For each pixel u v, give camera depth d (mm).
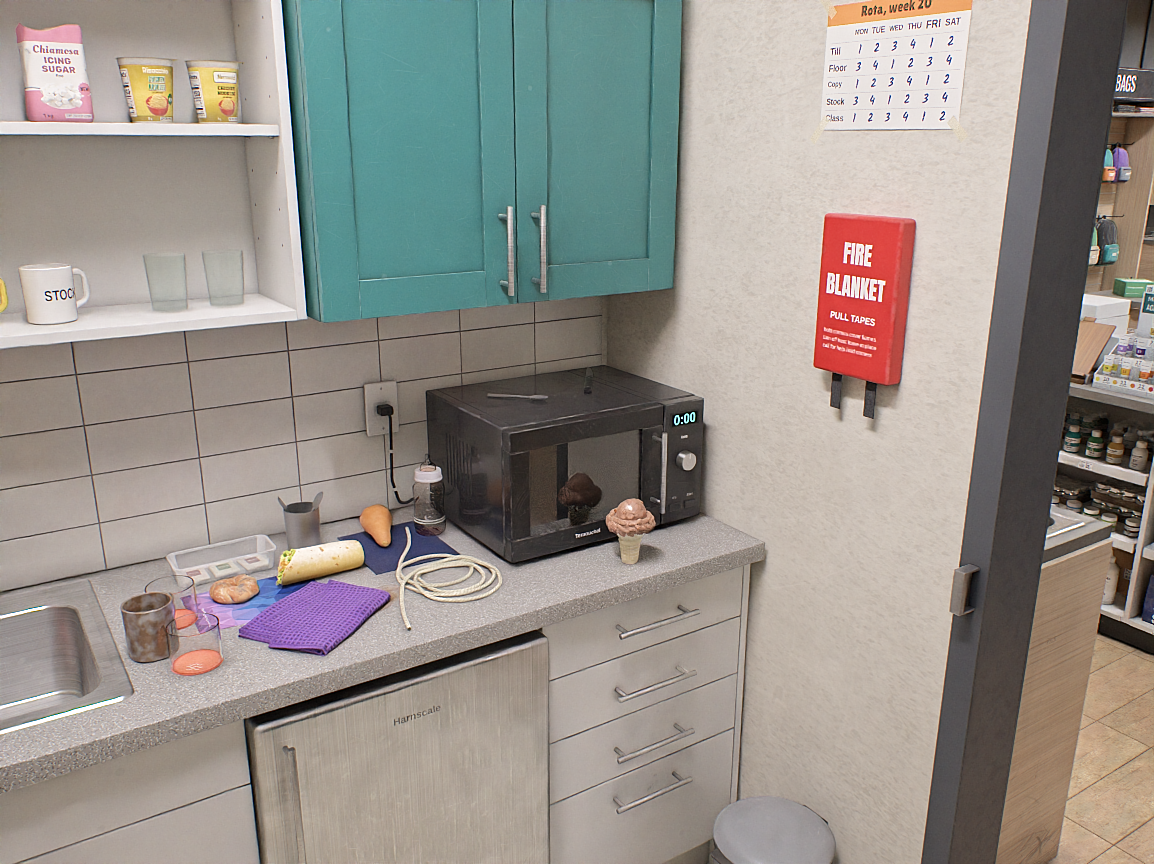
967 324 1603
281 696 1539
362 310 1769
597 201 1999
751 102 1931
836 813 2055
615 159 1997
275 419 2051
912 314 1691
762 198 1948
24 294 1604
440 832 1787
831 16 1731
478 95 1798
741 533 2132
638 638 2001
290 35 1638
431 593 1832
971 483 1642
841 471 1888
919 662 1802
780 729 2164
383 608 1785
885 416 1776
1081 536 2150
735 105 1969
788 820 2010
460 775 1779
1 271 1701
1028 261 1492
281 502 1984
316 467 2128
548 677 1841
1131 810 2633
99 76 1710
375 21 1661
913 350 1701
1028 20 1435
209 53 1797
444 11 1723
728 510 2193
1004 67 1478
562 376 2297
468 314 2242
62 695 1812
